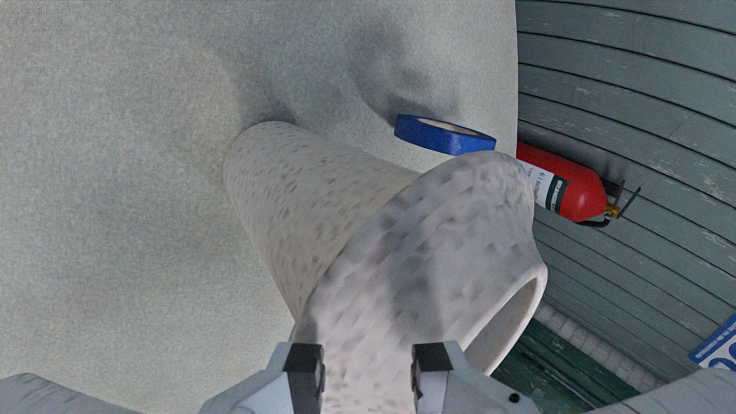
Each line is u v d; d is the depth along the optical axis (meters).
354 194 0.154
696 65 0.403
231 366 0.420
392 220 0.100
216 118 0.275
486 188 0.120
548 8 0.625
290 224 0.169
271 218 0.187
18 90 0.150
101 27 0.176
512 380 1.385
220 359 0.401
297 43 0.289
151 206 0.268
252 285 0.384
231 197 0.271
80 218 0.224
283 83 0.300
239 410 0.061
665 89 0.492
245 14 0.245
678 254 0.629
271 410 0.073
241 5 0.239
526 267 0.118
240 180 0.243
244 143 0.271
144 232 0.272
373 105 0.380
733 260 0.479
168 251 0.297
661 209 0.633
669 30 0.416
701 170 0.493
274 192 0.195
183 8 0.210
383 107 0.390
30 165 0.178
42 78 0.160
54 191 0.200
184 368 0.367
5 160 0.160
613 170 0.719
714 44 0.349
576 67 0.660
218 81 0.260
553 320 1.187
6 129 0.153
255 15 0.251
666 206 0.616
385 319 0.105
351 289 0.099
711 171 0.470
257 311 0.407
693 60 0.404
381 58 0.355
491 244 0.116
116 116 0.215
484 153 0.122
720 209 0.479
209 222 0.315
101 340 0.276
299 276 0.149
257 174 0.222
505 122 0.584
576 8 0.566
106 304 0.268
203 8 0.221
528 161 0.826
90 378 0.278
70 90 0.180
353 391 0.114
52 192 0.199
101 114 0.206
